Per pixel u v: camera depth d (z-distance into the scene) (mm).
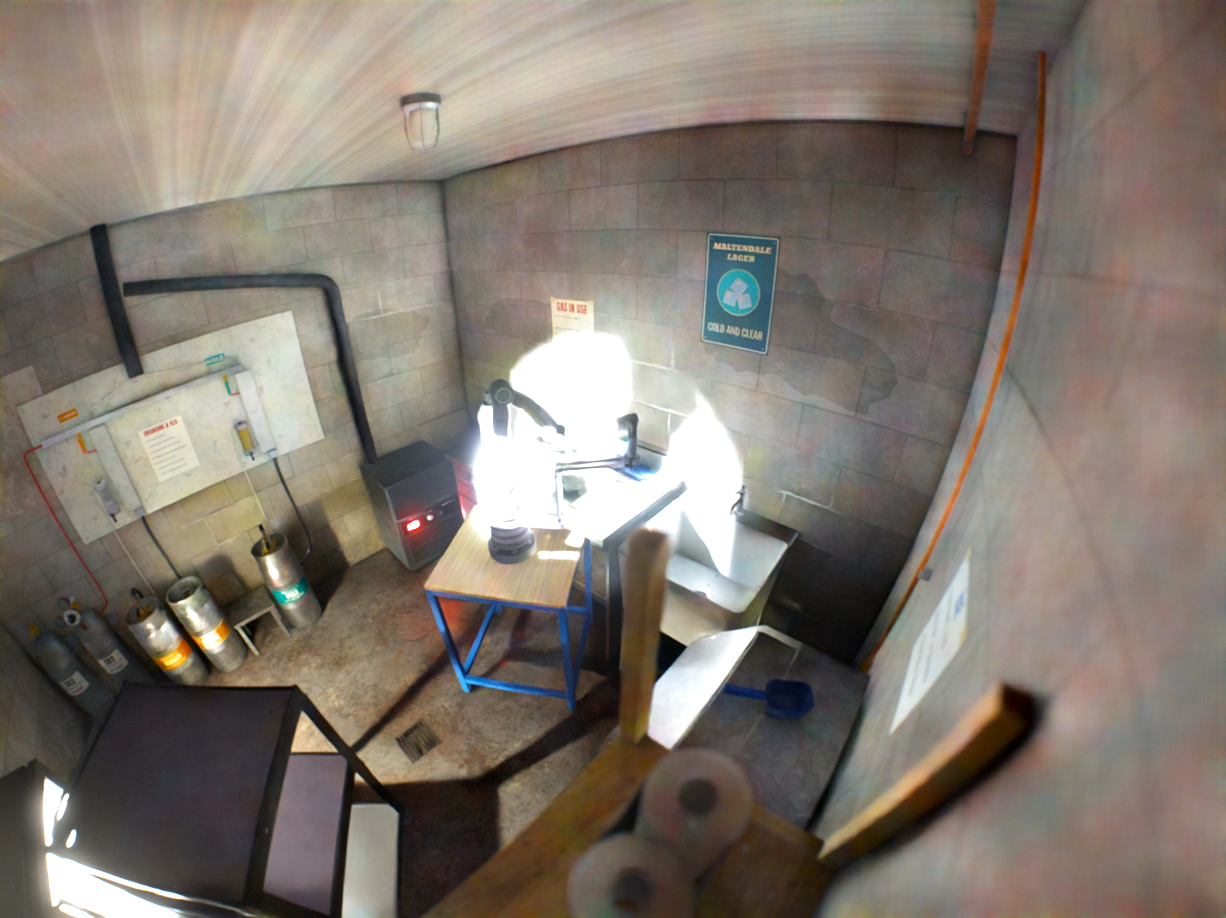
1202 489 109
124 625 1654
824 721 897
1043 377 447
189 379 1718
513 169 2028
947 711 399
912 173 991
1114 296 244
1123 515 189
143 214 1254
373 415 2670
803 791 754
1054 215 442
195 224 1493
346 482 2657
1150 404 175
